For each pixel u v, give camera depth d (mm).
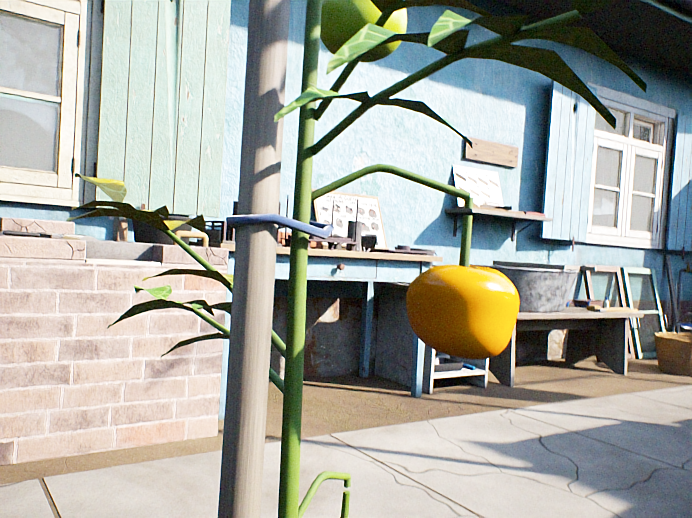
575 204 4498
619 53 4863
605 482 2084
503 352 3563
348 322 3535
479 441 2437
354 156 3500
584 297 4776
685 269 5420
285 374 362
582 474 2144
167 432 2197
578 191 4513
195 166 2861
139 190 2740
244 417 341
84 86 2662
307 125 362
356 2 425
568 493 1961
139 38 2713
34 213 2602
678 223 5299
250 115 340
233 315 345
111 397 2083
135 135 2722
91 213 425
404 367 3370
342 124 327
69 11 2618
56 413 1991
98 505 1666
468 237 366
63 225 2341
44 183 2594
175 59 2794
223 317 2294
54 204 2615
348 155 3476
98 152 2649
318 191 367
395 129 3655
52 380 1979
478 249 4100
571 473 2146
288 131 3254
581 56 4600
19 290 1914
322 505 1743
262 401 347
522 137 4288
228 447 344
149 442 2163
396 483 1941
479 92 4031
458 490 1920
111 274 2062
